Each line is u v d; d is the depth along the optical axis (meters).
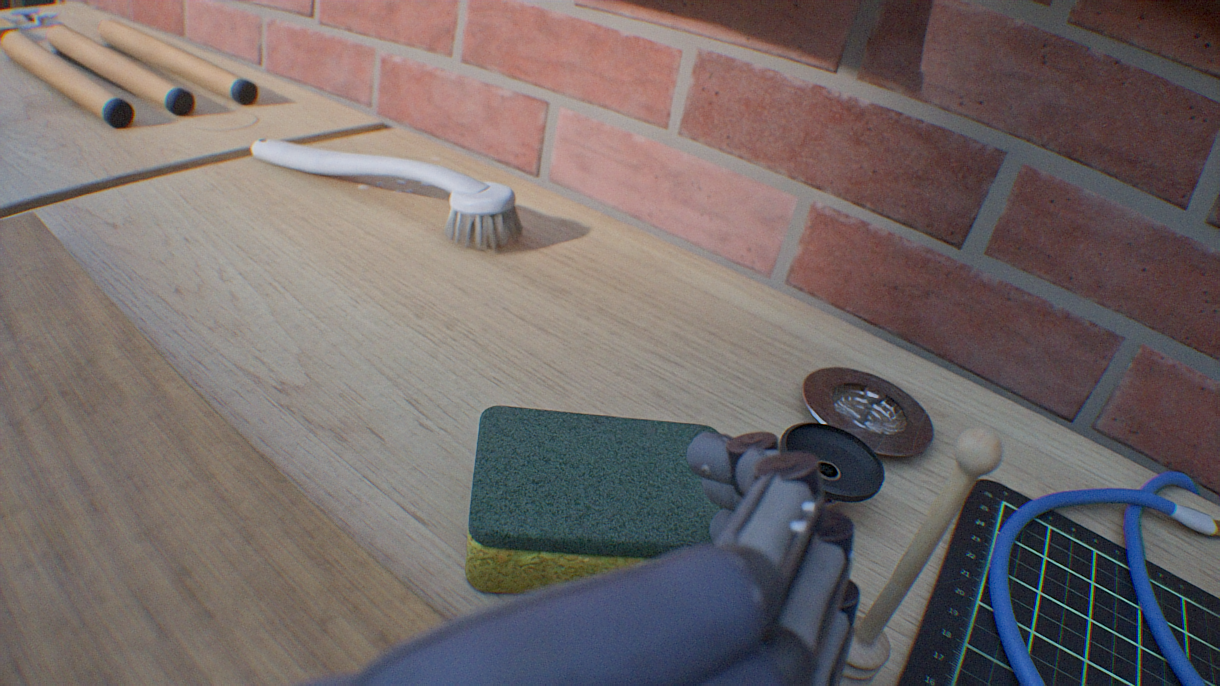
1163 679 0.223
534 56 0.546
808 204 0.463
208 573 0.188
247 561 0.195
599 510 0.224
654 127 0.510
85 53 0.651
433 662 0.086
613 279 0.440
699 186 0.504
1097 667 0.226
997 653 0.229
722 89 0.466
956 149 0.393
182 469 0.219
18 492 0.191
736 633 0.100
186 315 0.323
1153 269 0.347
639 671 0.092
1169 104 0.314
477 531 0.209
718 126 0.478
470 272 0.414
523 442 0.246
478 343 0.351
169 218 0.406
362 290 0.374
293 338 0.325
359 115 0.646
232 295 0.346
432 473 0.268
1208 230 0.323
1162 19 0.300
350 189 0.490
